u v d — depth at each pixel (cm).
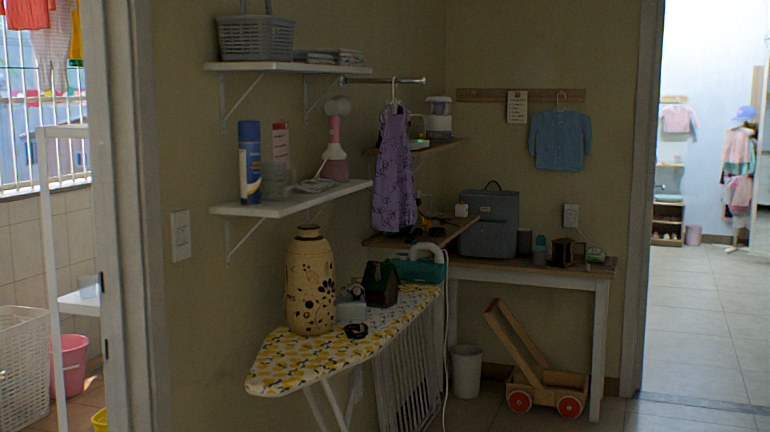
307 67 197.5
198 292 191.7
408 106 344.0
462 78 398.1
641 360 403.6
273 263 229.1
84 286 442.1
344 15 268.8
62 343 411.5
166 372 178.7
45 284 413.3
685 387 410.1
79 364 394.2
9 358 346.8
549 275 362.7
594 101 377.8
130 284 171.4
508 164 397.4
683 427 362.1
